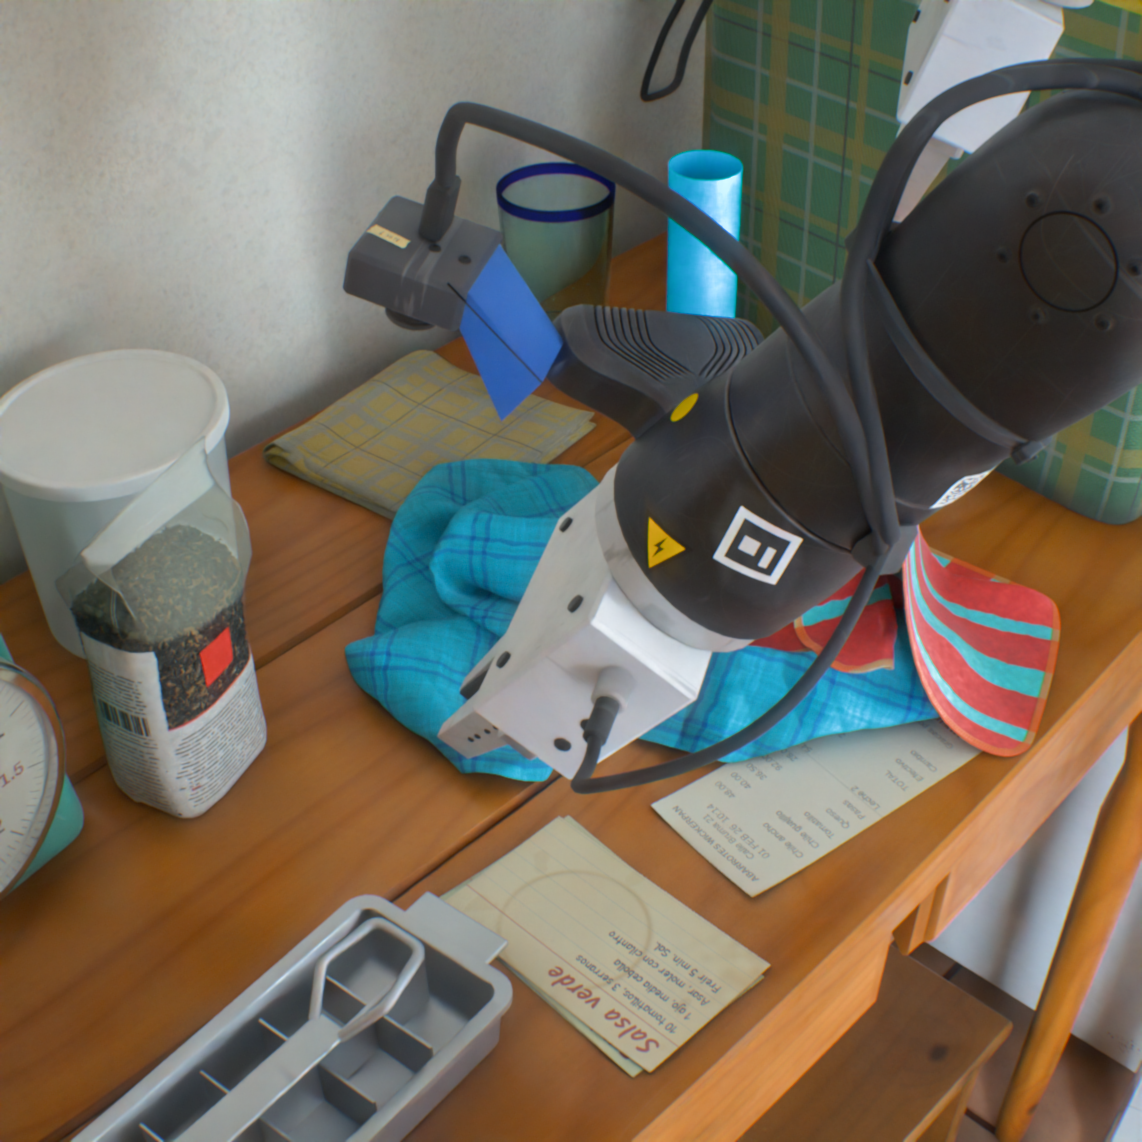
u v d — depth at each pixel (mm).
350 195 987
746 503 445
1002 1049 1609
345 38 926
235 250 940
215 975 671
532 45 1043
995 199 354
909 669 784
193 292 931
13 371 860
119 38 813
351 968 664
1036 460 910
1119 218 335
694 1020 644
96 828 740
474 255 459
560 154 398
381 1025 620
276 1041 613
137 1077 630
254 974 671
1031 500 922
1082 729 810
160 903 704
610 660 480
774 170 967
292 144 935
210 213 913
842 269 960
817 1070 1359
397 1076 625
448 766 768
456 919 650
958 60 582
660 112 1172
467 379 1032
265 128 914
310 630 852
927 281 380
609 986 659
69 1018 652
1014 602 839
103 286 880
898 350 393
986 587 847
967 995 1414
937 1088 1335
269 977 626
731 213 868
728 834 727
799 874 707
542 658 489
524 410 999
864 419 396
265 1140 588
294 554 902
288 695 811
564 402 1017
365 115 966
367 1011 614
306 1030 594
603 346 482
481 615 816
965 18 570
